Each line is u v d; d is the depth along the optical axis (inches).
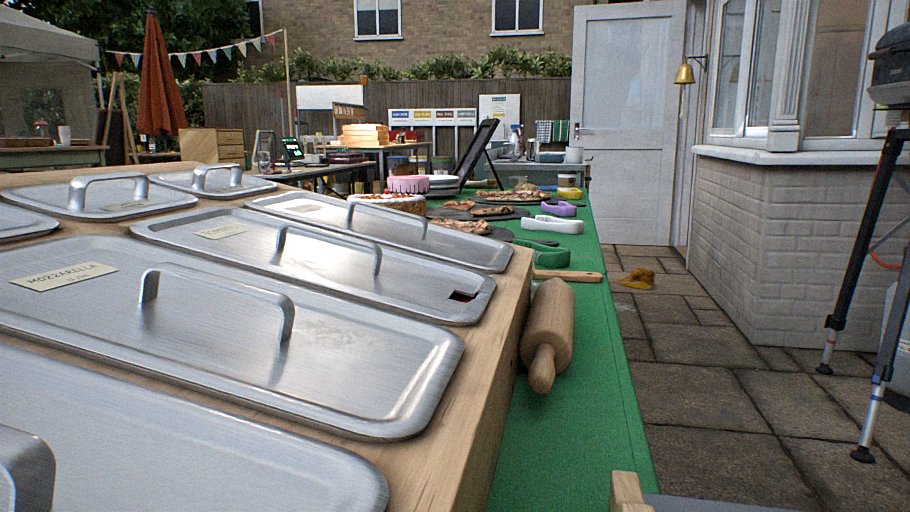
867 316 110.42
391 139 283.36
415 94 377.93
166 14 512.18
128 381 11.94
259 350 14.88
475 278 25.18
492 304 22.59
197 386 12.51
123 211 22.83
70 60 356.76
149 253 19.40
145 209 23.74
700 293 151.34
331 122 391.58
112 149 234.48
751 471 72.72
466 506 13.37
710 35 160.92
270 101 396.59
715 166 148.92
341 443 11.87
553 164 116.92
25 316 13.55
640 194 211.12
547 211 78.14
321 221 29.26
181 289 17.48
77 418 10.89
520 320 27.34
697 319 131.03
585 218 74.08
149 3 500.67
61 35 326.97
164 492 9.59
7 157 181.14
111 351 12.89
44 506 8.64
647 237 212.75
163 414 11.30
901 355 86.95
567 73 380.85
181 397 11.79
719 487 69.44
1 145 183.22
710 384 97.30
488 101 368.21
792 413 87.54
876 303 109.86
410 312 19.43
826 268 110.20
